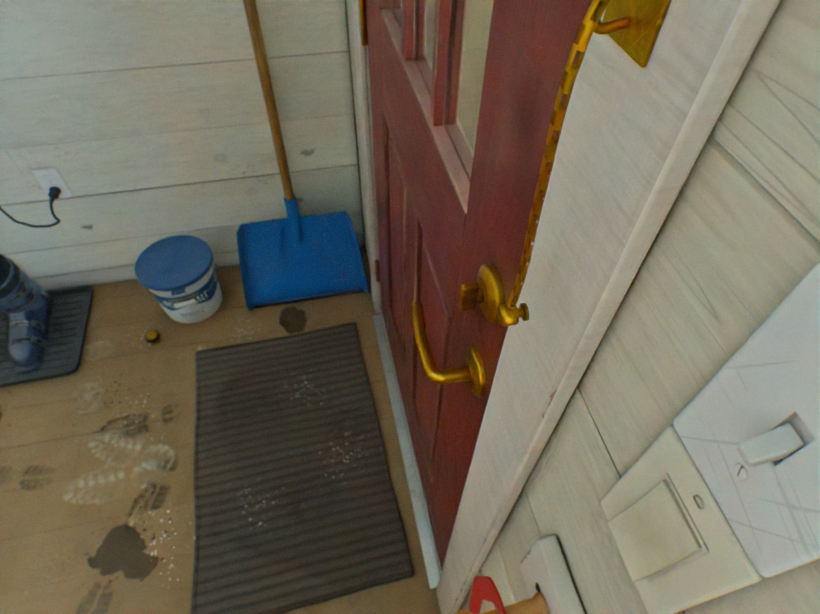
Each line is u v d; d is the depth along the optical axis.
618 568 0.336
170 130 1.568
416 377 1.302
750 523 0.204
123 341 1.799
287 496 1.469
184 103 1.514
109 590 1.318
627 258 0.248
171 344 1.796
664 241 0.240
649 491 0.267
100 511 1.439
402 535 1.406
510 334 0.423
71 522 1.420
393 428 1.615
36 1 1.249
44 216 1.699
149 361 1.750
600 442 0.335
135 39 1.358
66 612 1.286
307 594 1.314
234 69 1.471
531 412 0.402
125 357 1.758
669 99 0.195
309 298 1.921
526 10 0.348
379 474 1.513
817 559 0.185
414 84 0.753
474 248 0.562
